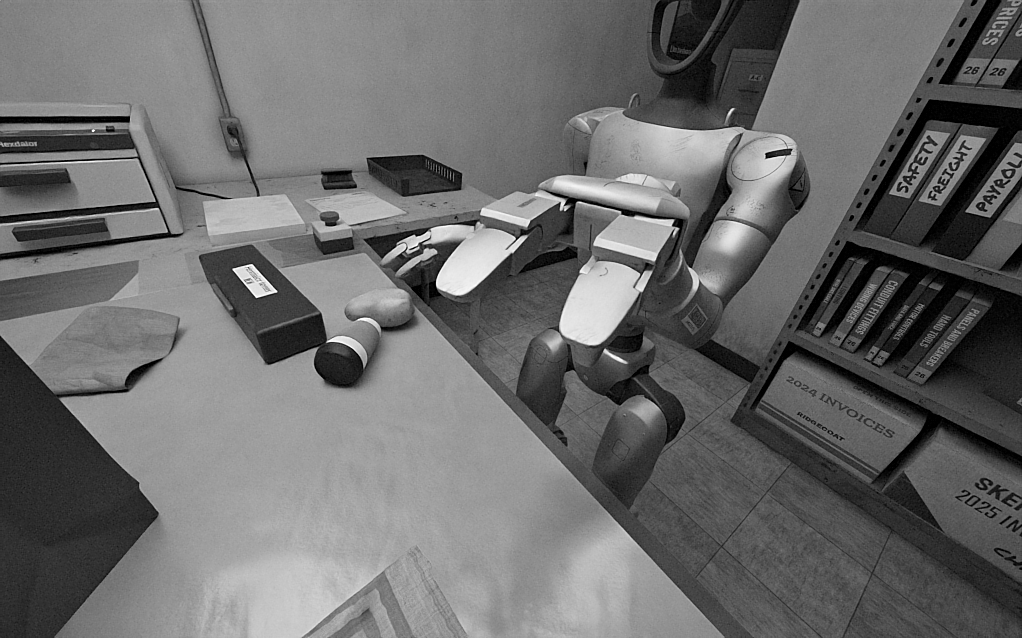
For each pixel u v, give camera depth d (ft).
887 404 4.055
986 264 3.188
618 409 2.212
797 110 4.650
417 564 1.169
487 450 1.558
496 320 6.842
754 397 4.928
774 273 5.325
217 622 1.035
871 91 4.118
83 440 0.997
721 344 6.208
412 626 1.058
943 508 3.767
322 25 4.465
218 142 4.398
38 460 0.937
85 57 3.556
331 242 2.847
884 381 3.855
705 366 6.247
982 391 3.784
